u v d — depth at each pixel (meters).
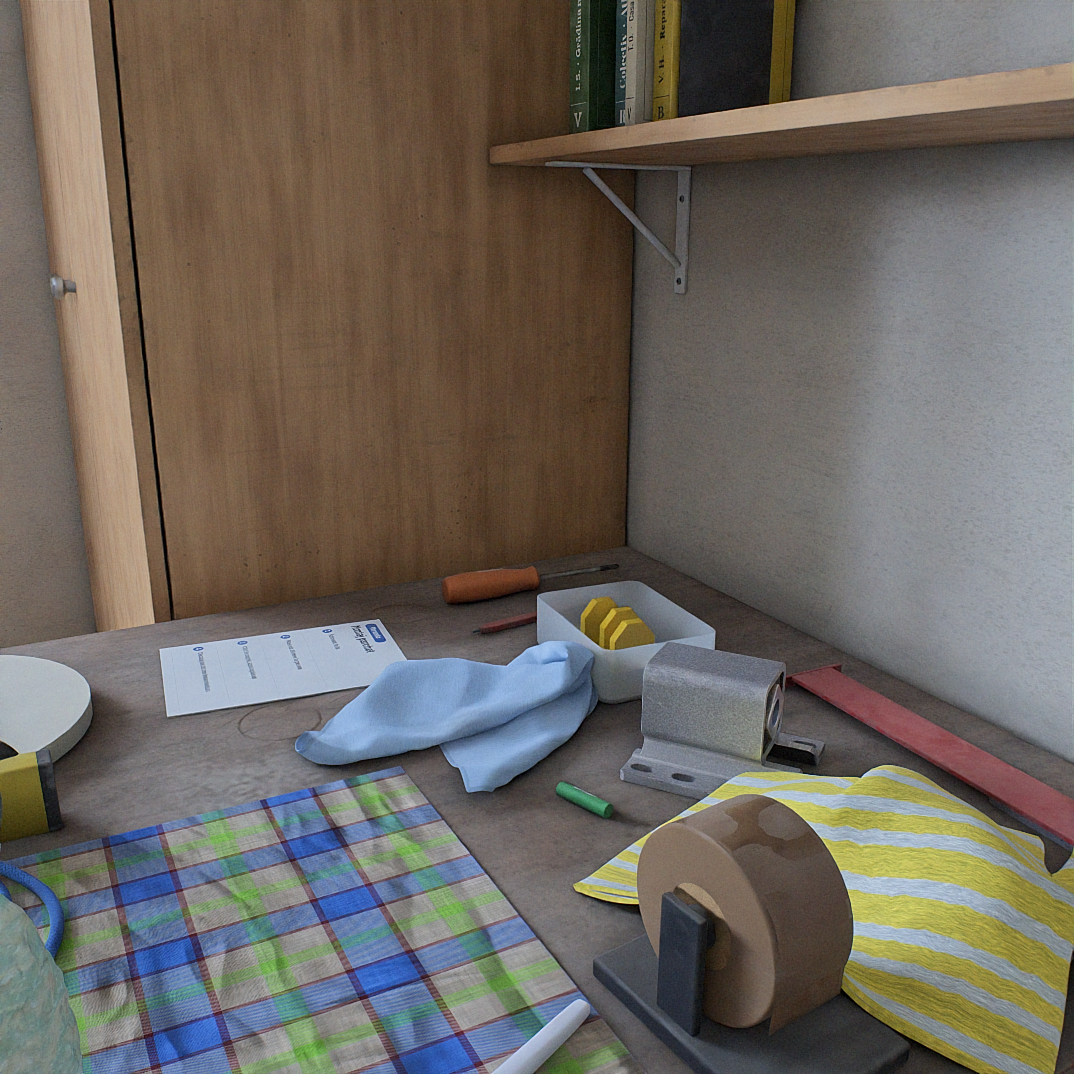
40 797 0.649
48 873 0.614
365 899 0.593
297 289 1.037
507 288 1.146
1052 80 0.509
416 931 0.566
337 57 0.995
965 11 0.770
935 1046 0.473
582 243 1.175
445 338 1.127
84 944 0.552
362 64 1.008
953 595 0.862
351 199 1.039
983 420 0.811
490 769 0.712
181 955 0.545
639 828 0.668
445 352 1.132
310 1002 0.512
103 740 0.779
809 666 0.915
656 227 1.169
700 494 1.165
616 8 0.938
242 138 0.974
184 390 1.011
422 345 1.117
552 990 0.522
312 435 1.085
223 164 0.973
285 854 0.636
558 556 1.273
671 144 0.815
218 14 0.935
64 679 0.838
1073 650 0.766
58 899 0.589
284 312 1.037
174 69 0.931
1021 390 0.776
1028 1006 0.483
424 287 1.100
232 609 1.094
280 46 0.968
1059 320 0.739
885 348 0.892
